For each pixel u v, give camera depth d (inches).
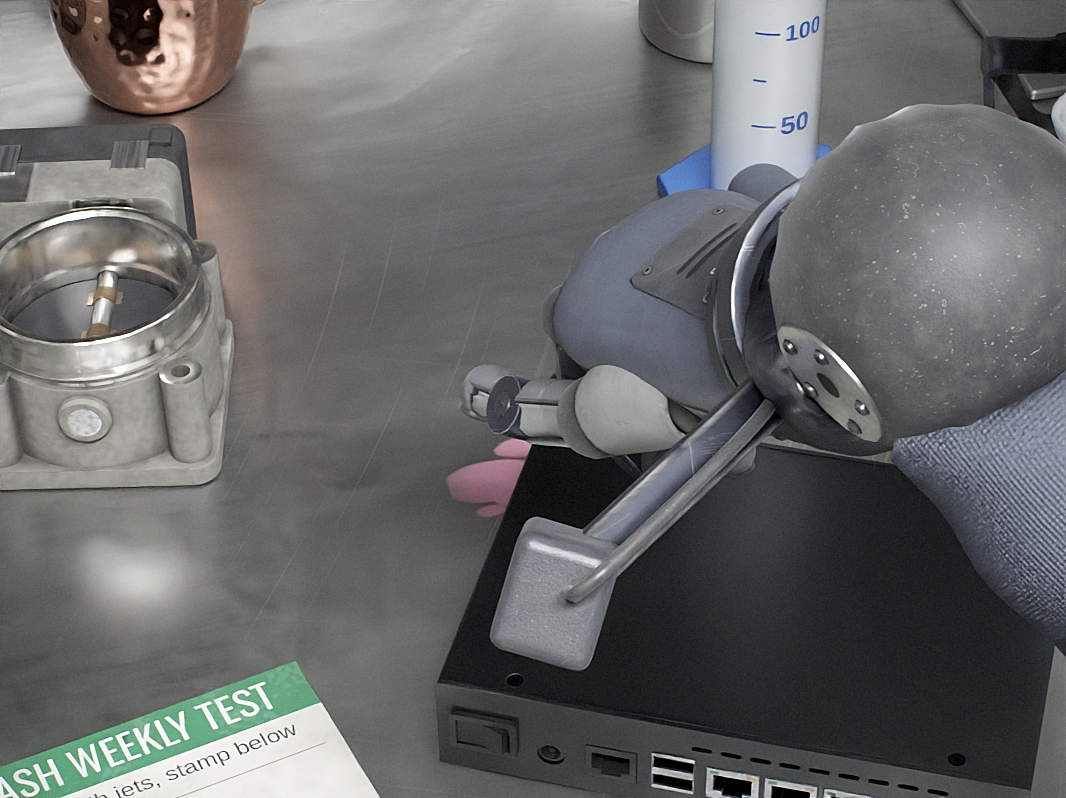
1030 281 19.67
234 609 33.97
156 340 34.79
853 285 19.90
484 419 28.98
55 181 37.05
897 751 29.92
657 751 30.65
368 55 43.98
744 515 33.02
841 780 30.14
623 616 31.68
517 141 41.96
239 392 37.31
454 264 39.51
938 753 29.89
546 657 21.12
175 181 37.28
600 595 21.01
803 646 31.24
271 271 39.46
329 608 33.96
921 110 20.60
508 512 33.13
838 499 33.21
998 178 19.81
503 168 41.40
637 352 25.46
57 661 33.28
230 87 43.32
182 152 37.96
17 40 44.61
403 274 39.34
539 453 33.97
